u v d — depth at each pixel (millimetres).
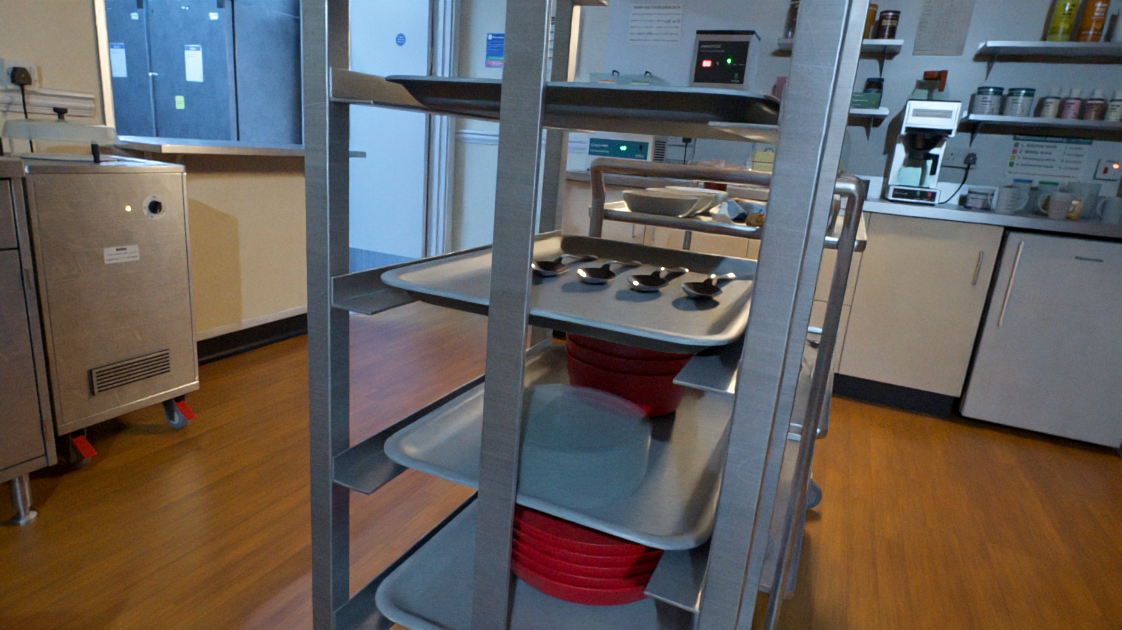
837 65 340
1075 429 2615
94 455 1869
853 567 1731
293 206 3091
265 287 3025
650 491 584
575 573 640
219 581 1481
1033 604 1640
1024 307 2605
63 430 1812
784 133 357
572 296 603
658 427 721
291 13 4252
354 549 1633
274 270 3056
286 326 3181
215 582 1477
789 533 1186
